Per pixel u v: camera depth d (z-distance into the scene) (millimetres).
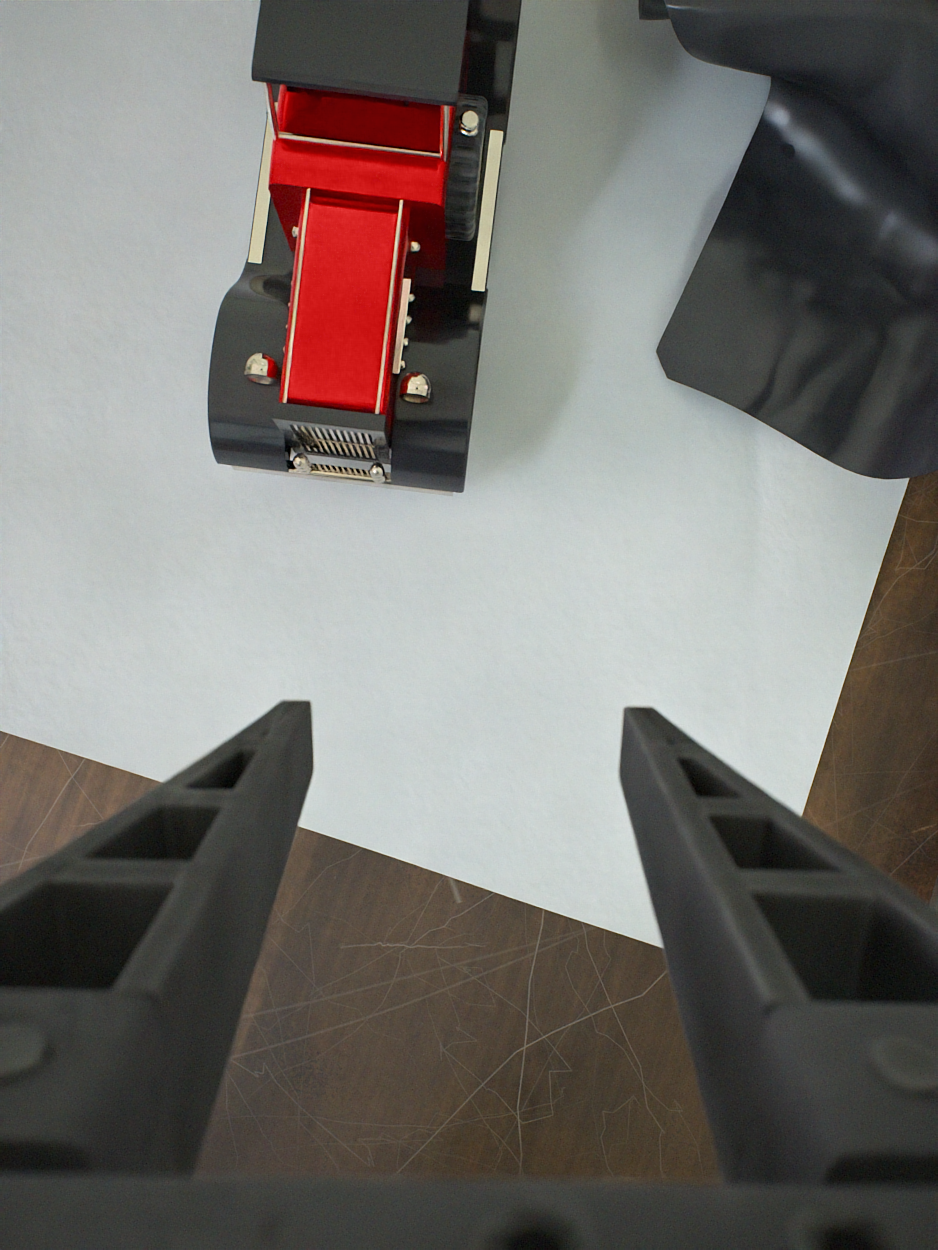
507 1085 237
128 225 246
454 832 239
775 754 242
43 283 245
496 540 244
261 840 96
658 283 249
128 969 66
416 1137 235
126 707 239
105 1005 63
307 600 242
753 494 246
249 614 241
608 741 242
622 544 245
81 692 239
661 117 252
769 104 250
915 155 221
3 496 241
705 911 81
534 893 239
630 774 119
